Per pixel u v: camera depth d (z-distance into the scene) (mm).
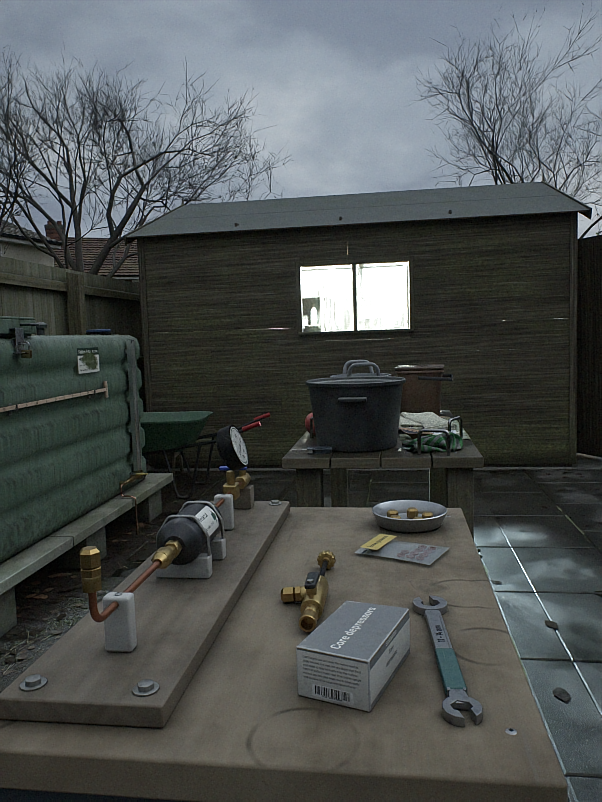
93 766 443
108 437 3713
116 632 546
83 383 3381
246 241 5545
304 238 5473
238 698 506
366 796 418
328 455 1848
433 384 2562
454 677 512
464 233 5292
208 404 5729
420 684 518
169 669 518
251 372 5647
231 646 592
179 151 12802
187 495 4832
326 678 494
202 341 5682
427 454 1813
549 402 5322
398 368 2583
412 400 2590
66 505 3182
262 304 5577
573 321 5224
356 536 902
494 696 497
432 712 479
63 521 3158
